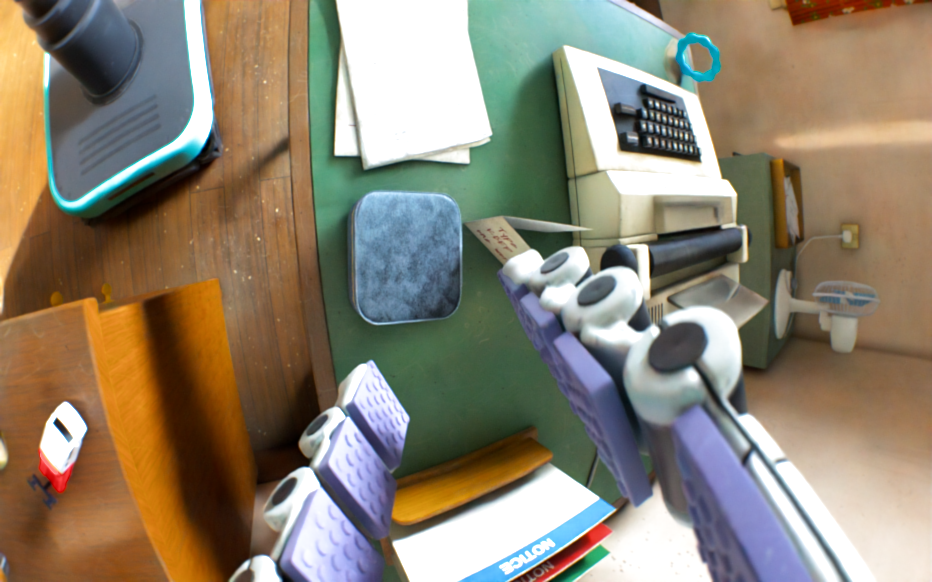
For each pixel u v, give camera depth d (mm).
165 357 358
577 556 301
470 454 412
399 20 343
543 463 387
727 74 1227
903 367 562
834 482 410
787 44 917
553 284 77
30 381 139
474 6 387
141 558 188
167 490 277
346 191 338
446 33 368
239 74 821
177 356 403
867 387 599
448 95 375
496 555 290
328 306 337
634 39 528
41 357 148
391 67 344
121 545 178
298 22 300
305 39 305
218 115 806
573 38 461
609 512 315
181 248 786
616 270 62
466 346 407
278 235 916
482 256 410
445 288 335
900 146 559
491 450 419
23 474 123
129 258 707
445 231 332
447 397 400
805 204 1011
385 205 305
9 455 115
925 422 332
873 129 658
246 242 875
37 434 139
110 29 365
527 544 298
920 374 475
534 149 436
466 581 264
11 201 450
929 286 502
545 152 444
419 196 319
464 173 394
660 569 440
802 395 732
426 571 278
